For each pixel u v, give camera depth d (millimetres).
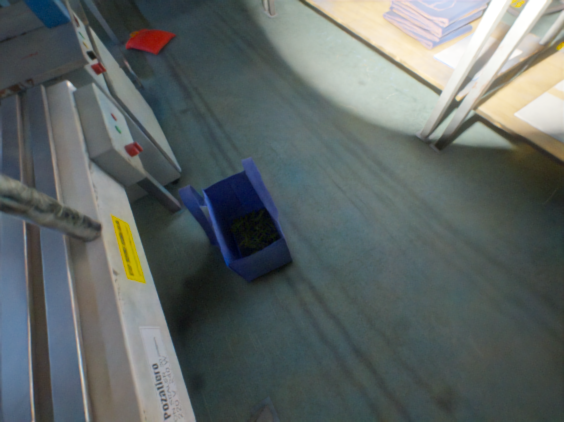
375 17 1547
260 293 1039
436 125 1270
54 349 365
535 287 955
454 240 1066
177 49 1997
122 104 901
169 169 1221
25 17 906
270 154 1387
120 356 361
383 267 1041
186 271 1115
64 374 348
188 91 1726
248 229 1142
